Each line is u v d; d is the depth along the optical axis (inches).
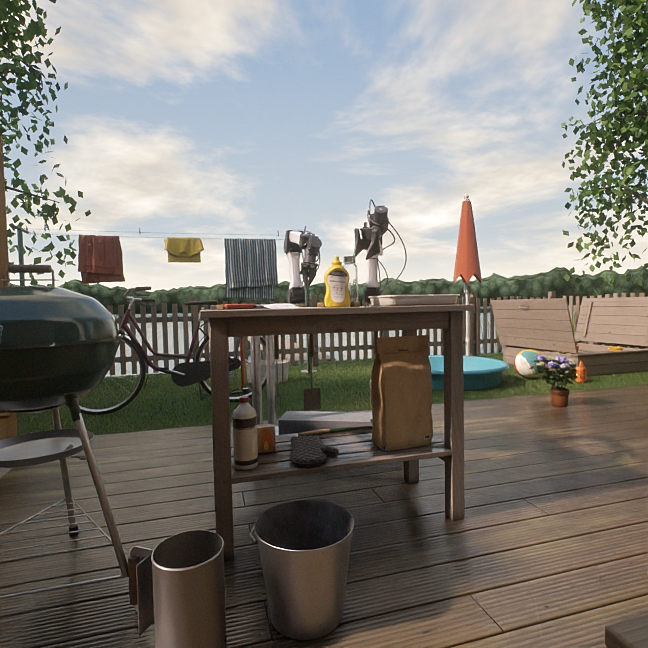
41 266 50.42
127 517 67.99
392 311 59.46
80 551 58.63
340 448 66.08
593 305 233.76
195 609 37.36
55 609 47.32
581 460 87.95
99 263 192.51
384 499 72.25
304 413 92.39
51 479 83.94
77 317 46.77
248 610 46.51
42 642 42.64
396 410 64.11
